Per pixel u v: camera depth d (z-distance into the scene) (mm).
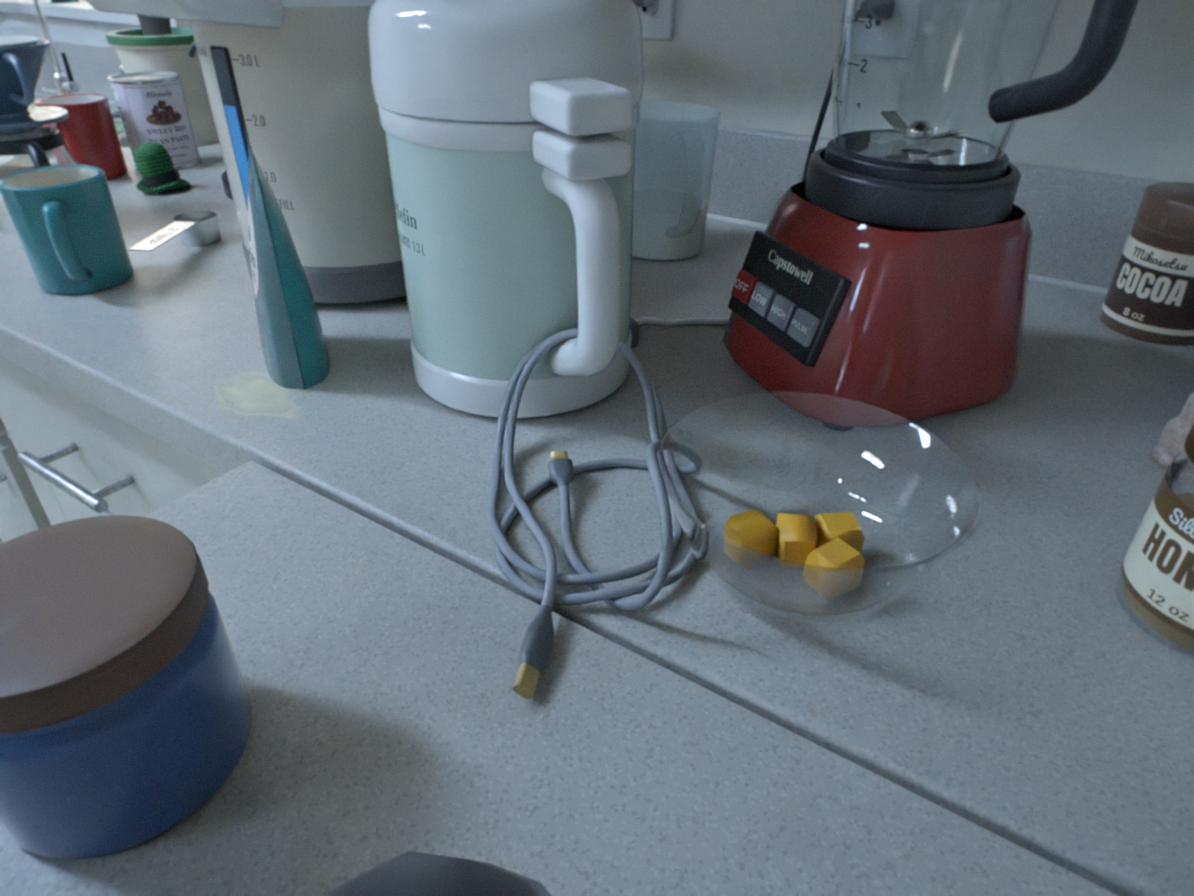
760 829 289
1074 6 670
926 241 471
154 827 279
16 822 263
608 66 433
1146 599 365
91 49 1484
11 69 783
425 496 459
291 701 335
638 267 782
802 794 301
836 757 314
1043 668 354
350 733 322
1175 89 657
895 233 472
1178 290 615
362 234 653
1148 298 629
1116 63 671
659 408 491
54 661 242
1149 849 283
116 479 703
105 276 716
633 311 690
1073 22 675
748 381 582
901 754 316
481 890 82
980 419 538
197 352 616
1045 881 273
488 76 411
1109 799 300
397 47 423
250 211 524
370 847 282
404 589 394
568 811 294
